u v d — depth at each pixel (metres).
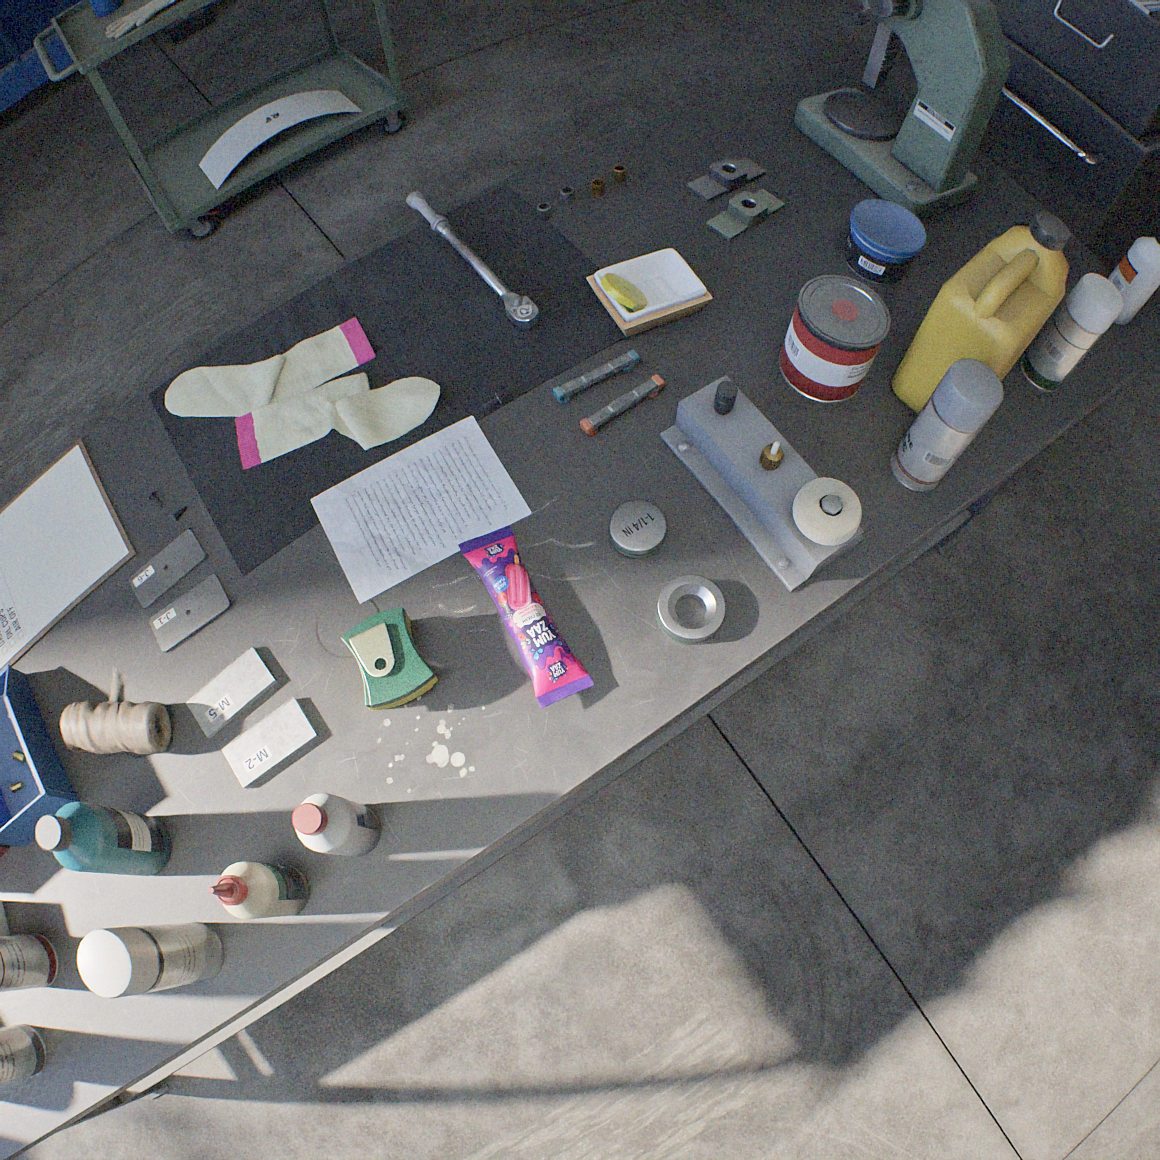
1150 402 1.960
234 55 2.389
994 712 1.758
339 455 0.920
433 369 0.945
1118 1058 1.561
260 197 2.147
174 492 0.917
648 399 0.933
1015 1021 1.598
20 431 1.975
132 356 2.015
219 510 0.908
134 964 0.611
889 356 0.949
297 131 2.063
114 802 0.834
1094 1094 1.544
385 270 0.985
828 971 1.640
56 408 1.986
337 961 1.465
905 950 1.645
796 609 0.874
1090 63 0.933
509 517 0.899
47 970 0.766
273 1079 1.595
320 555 0.894
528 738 0.846
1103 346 0.963
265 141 2.059
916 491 0.904
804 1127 1.563
